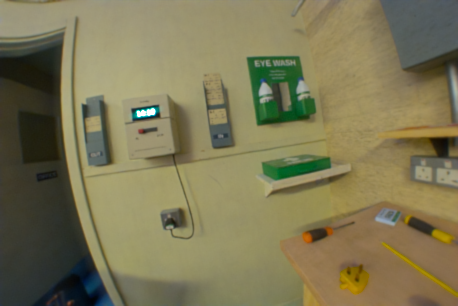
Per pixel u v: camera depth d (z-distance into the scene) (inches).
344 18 20.60
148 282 25.72
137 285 25.36
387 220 14.04
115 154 24.90
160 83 25.98
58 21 21.68
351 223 15.87
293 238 16.13
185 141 26.77
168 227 23.85
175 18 26.16
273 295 29.84
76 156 23.19
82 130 23.87
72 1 22.50
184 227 26.83
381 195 19.76
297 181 21.58
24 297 26.25
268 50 29.03
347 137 25.42
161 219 24.64
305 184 30.49
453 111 9.48
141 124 21.54
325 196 31.33
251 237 28.82
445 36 8.06
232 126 28.04
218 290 27.89
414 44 9.90
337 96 26.18
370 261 10.29
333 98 27.22
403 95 15.08
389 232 12.69
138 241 25.52
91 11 23.39
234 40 27.95
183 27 26.43
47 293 29.50
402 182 16.44
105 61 24.33
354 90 22.41
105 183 24.62
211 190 27.55
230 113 27.96
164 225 24.67
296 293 30.79
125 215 25.18
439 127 9.28
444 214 11.35
